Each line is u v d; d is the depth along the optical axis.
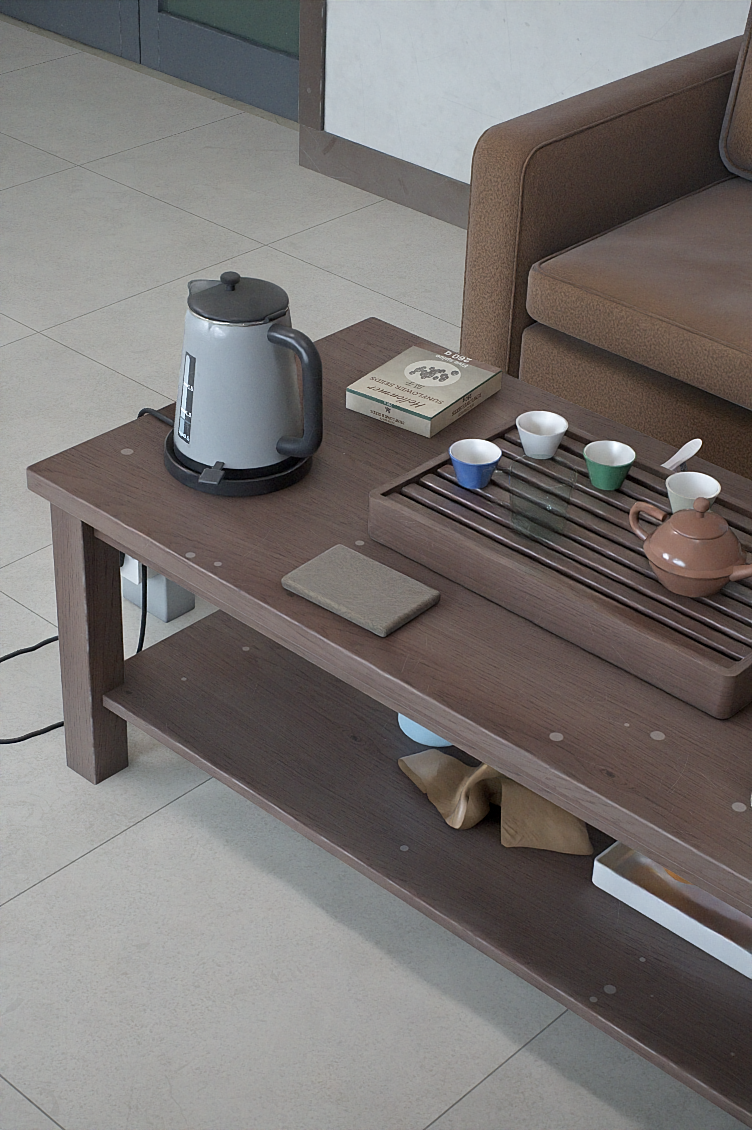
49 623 2.909
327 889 2.444
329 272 3.990
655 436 3.023
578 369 3.079
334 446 2.450
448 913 2.213
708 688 1.989
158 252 4.044
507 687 2.035
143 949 2.345
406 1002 2.286
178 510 2.308
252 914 2.402
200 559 2.221
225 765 2.422
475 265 3.118
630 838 1.945
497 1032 2.251
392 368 2.568
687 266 3.002
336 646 2.089
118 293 3.873
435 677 2.046
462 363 2.587
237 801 2.581
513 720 1.988
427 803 2.374
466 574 2.175
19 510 3.175
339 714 2.517
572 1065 2.213
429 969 2.333
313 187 4.367
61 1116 2.127
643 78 3.234
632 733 1.977
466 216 4.179
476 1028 2.256
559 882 2.263
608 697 2.026
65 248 4.045
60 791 2.586
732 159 3.314
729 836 1.848
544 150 3.010
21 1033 2.225
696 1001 2.111
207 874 2.460
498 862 2.288
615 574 2.128
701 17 3.603
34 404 3.477
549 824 2.282
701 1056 2.044
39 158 4.457
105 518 2.299
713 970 2.151
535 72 3.917
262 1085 2.173
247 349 2.264
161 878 2.451
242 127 4.667
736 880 1.808
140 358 3.640
